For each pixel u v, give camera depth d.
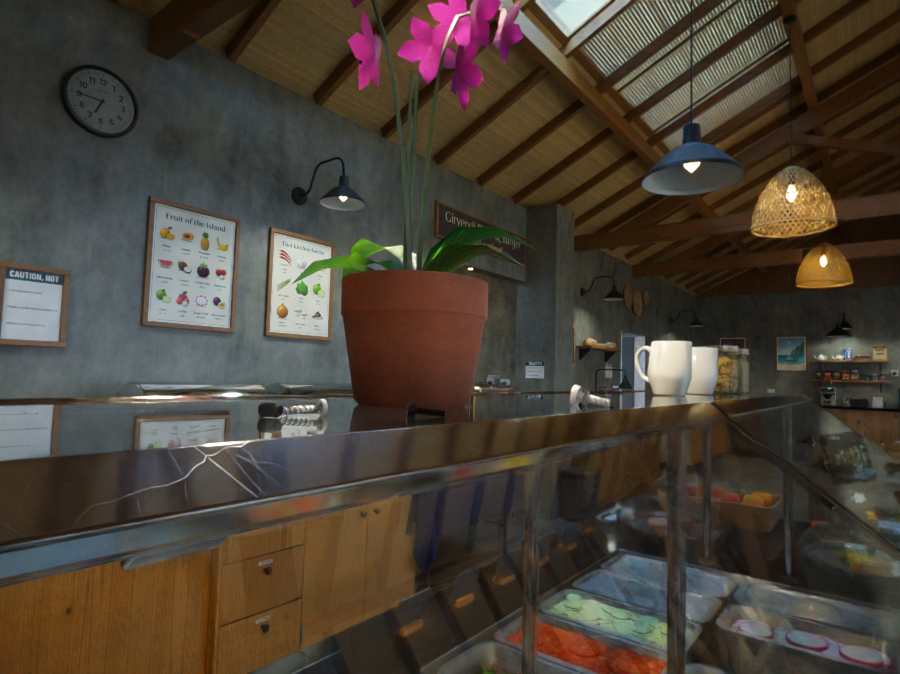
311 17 3.145
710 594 1.374
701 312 11.376
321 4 3.093
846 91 5.321
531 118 4.573
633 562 1.612
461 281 0.415
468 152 4.721
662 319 9.686
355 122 3.925
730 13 4.378
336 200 3.347
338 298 3.773
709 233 5.974
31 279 2.403
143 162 2.786
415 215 4.416
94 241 2.606
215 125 3.093
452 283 0.411
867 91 5.221
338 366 3.763
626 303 8.308
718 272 10.125
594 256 7.423
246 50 3.205
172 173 2.900
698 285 10.788
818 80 5.422
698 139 1.859
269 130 3.368
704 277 10.265
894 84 5.797
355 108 3.870
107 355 2.641
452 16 0.587
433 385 0.412
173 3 2.675
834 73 5.397
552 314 5.548
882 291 9.610
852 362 9.690
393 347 0.407
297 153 3.528
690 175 1.987
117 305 2.680
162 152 2.861
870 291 9.711
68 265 2.521
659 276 9.497
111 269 2.662
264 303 3.319
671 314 10.107
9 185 2.355
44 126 2.458
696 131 1.861
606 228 6.917
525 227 5.787
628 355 9.021
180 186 2.932
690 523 1.901
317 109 3.660
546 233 5.653
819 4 4.408
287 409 0.310
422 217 0.473
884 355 9.359
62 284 2.494
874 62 5.373
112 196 2.671
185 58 2.966
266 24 3.099
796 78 5.222
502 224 5.434
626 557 1.656
